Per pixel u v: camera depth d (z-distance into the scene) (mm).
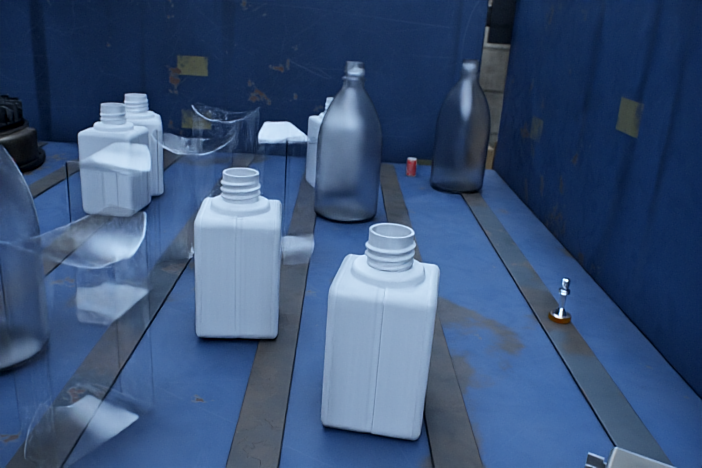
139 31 997
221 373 426
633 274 543
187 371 426
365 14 990
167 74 1019
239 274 446
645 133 537
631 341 509
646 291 519
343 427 372
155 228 684
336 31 998
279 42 1003
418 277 355
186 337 469
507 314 542
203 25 994
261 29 997
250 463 341
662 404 425
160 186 783
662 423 404
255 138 1053
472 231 747
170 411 383
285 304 526
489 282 605
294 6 986
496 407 410
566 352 480
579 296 588
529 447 373
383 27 996
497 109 3665
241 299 452
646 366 472
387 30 998
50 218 692
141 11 987
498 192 925
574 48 716
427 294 344
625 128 576
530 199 848
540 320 529
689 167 465
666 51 508
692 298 451
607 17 629
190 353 448
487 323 523
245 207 442
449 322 521
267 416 381
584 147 671
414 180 958
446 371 443
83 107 1035
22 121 888
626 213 564
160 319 492
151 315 492
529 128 872
